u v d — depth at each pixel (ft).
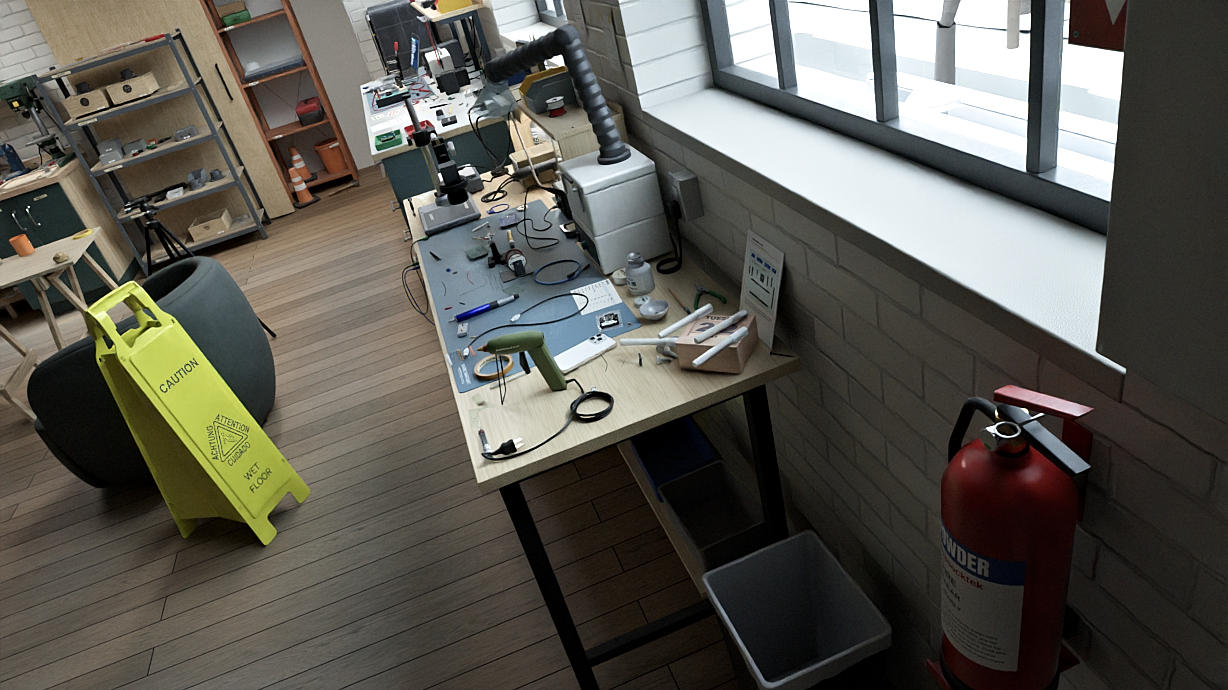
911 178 4.312
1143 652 2.999
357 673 7.095
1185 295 1.781
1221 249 1.653
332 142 21.133
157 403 8.112
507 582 7.637
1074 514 2.788
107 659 7.958
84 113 16.872
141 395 8.195
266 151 19.468
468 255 7.836
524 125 10.049
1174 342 1.857
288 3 20.076
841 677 4.834
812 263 4.641
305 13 20.449
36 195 16.532
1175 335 1.847
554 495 8.571
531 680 6.617
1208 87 1.553
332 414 11.141
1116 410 2.706
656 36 6.541
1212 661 2.661
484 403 5.529
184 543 9.352
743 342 5.090
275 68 19.678
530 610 7.272
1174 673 2.868
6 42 17.006
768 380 5.126
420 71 16.412
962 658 3.286
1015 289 3.174
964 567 2.994
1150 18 1.620
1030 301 3.080
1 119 17.607
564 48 6.268
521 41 8.631
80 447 9.874
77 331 16.617
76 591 9.031
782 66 5.641
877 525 5.091
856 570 5.756
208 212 19.669
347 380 11.899
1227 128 1.546
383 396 11.240
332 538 8.808
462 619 7.365
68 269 13.620
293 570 8.495
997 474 2.809
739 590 5.605
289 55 20.768
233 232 18.719
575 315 6.313
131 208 18.069
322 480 9.815
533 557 5.351
